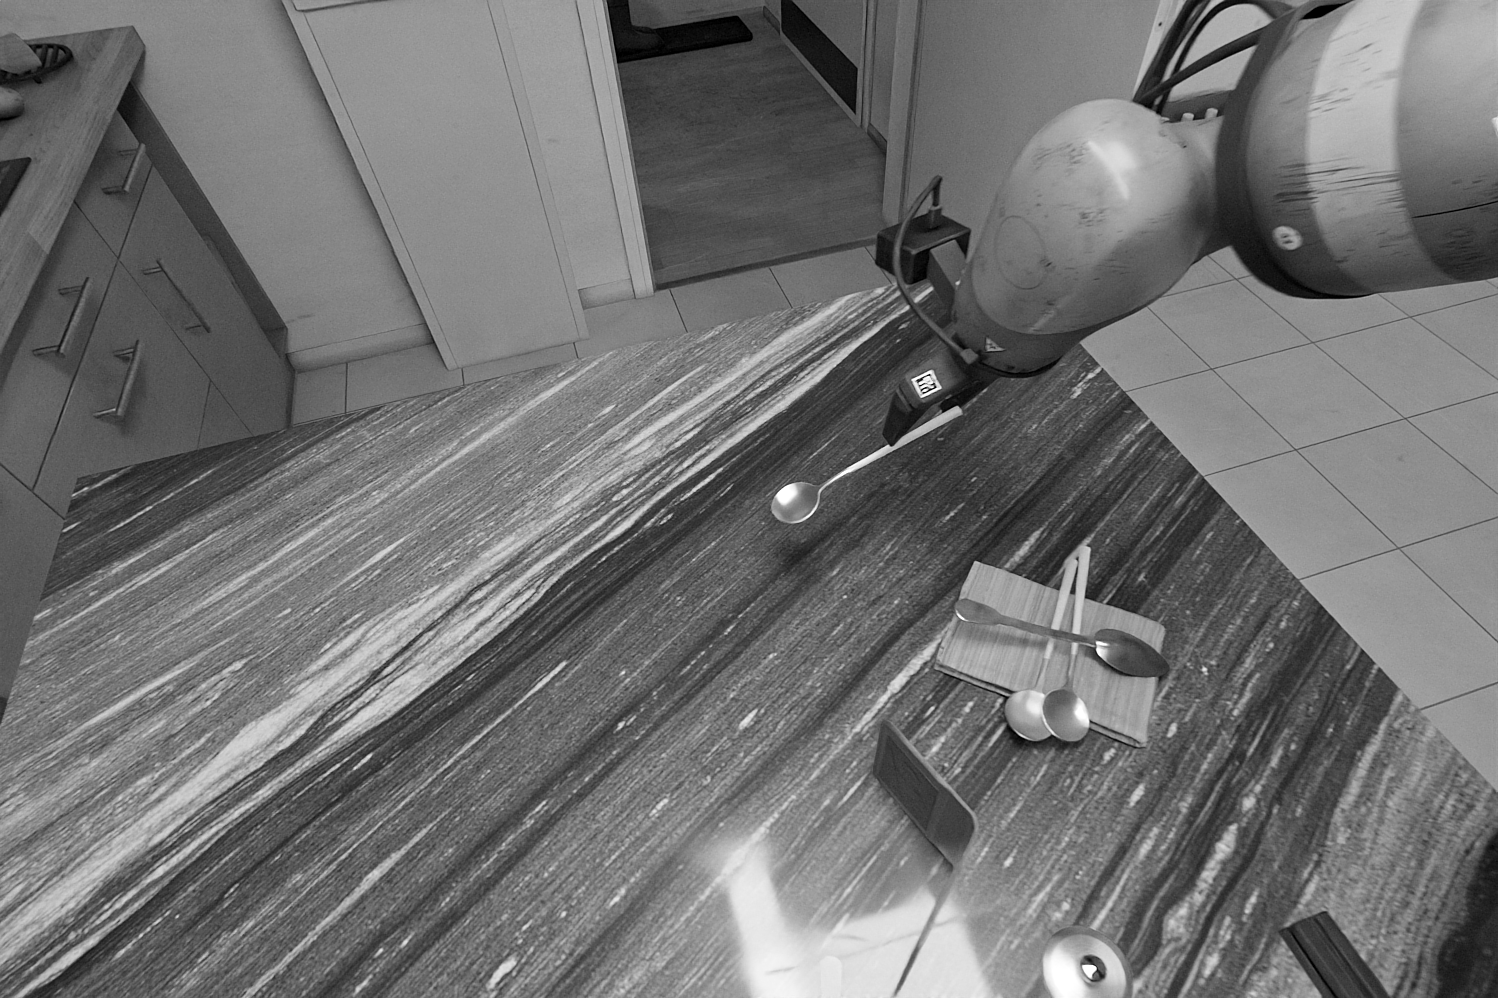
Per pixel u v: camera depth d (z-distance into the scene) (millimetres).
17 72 1479
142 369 1430
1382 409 2090
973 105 2021
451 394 1088
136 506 981
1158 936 639
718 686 796
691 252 2679
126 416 1344
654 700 789
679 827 710
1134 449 973
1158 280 504
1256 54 394
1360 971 593
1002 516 916
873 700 779
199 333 1680
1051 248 495
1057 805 708
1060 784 720
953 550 889
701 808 720
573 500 958
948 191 2261
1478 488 1912
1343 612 1713
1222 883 662
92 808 742
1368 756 724
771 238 2712
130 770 764
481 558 909
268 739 778
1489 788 703
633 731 769
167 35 1709
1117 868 673
